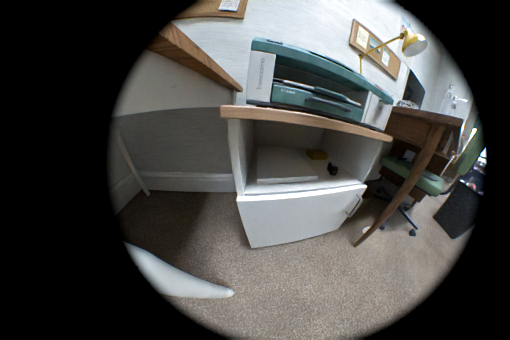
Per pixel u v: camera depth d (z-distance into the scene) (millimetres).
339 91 302
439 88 808
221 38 313
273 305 239
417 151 756
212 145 565
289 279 336
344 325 175
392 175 1014
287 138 650
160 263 63
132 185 389
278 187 315
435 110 940
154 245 261
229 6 227
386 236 548
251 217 286
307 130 661
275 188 309
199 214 508
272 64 146
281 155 482
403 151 894
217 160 618
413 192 779
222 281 271
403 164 572
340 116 232
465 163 229
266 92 168
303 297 276
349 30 415
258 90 162
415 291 221
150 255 55
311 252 460
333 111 216
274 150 524
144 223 311
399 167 551
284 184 333
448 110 182
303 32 392
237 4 232
